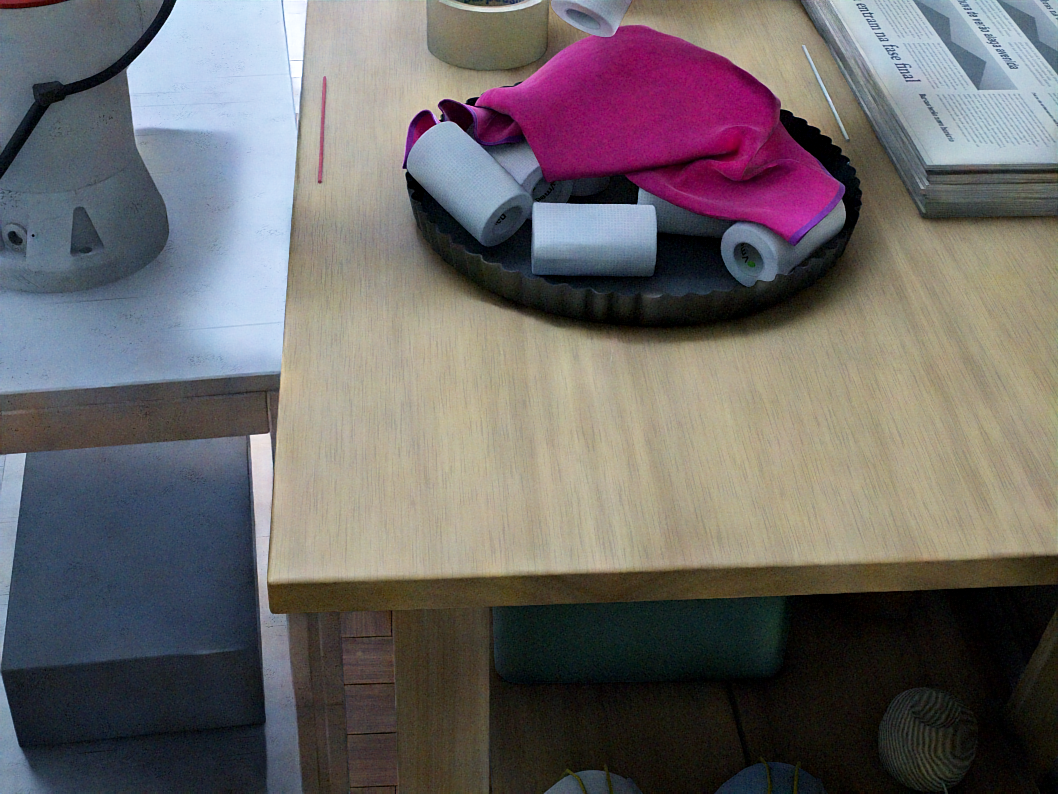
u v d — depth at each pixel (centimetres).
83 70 107.9
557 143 102.4
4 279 114.6
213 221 123.0
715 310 96.4
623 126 102.6
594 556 80.6
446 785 105.9
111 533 153.6
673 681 138.8
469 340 95.3
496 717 135.0
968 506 84.5
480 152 102.4
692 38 130.2
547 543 81.3
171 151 131.7
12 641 141.9
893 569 81.4
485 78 123.2
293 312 97.1
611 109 103.3
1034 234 107.0
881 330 97.4
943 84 115.7
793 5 136.2
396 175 110.8
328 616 121.9
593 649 135.6
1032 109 113.0
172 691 143.8
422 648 101.3
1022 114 112.3
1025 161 106.7
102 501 157.2
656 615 133.5
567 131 102.7
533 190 107.0
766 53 128.4
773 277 98.3
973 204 108.1
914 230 107.0
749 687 138.5
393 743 166.4
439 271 101.2
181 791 141.8
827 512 83.8
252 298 114.7
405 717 103.4
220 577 149.2
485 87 122.0
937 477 86.3
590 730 134.2
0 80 106.5
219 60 145.5
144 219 116.8
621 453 87.2
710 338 96.2
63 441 108.5
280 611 79.8
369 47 127.1
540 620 133.2
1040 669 130.3
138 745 145.9
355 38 128.4
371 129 116.1
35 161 110.1
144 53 146.3
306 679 125.6
